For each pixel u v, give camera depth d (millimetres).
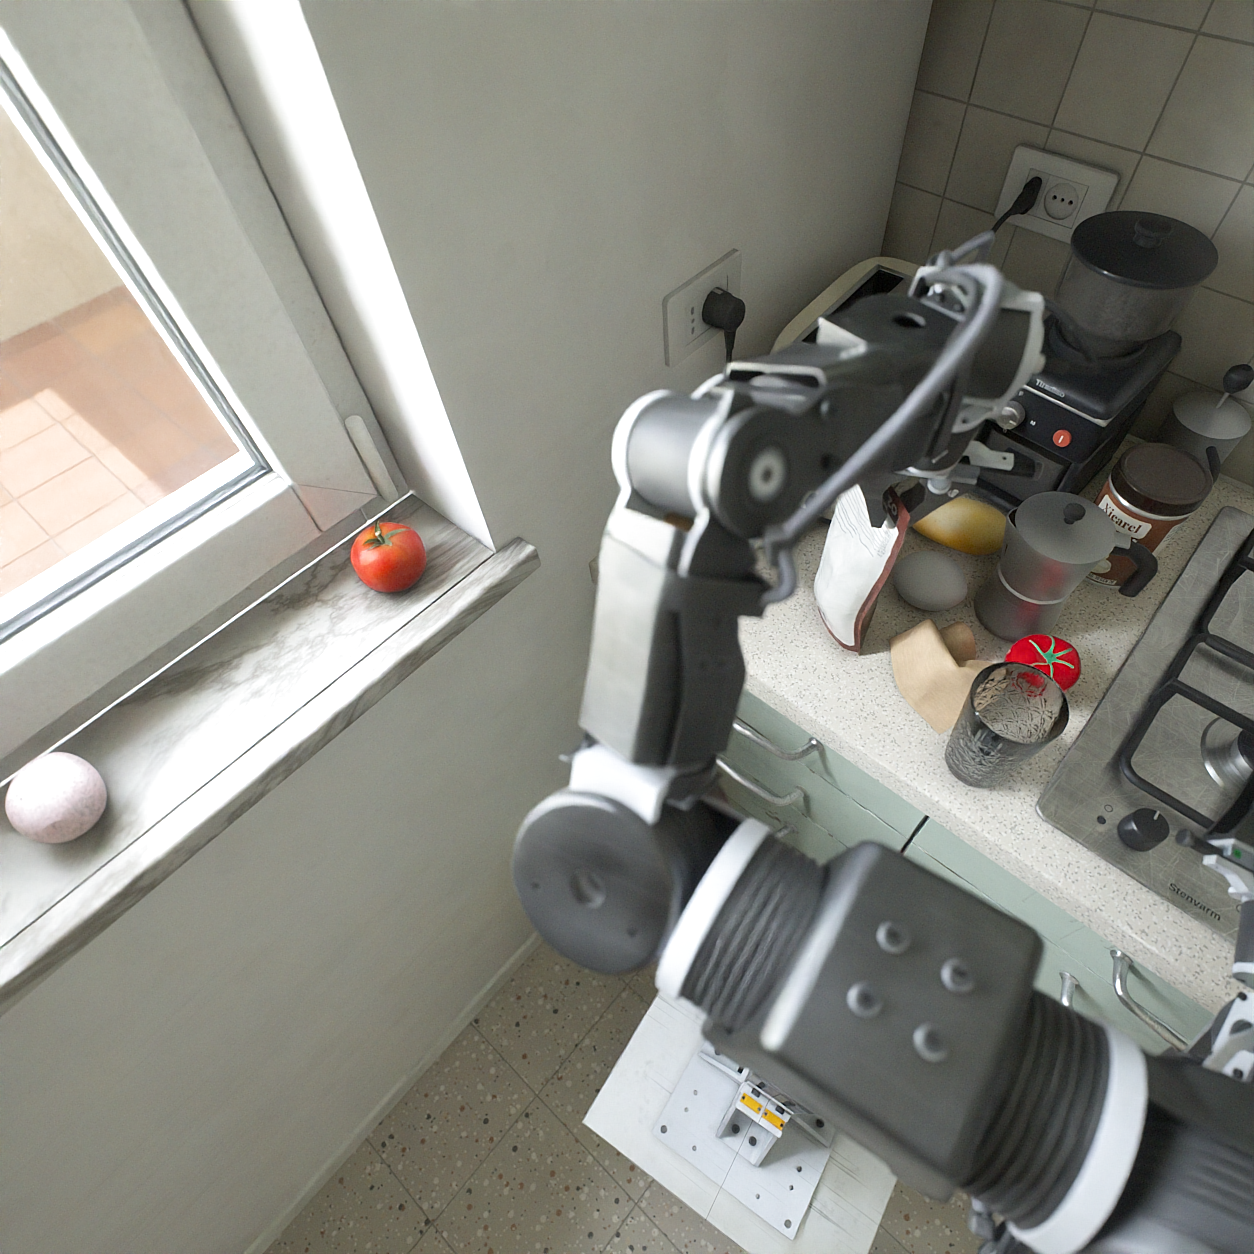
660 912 361
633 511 377
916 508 598
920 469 528
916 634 770
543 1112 1349
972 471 548
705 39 583
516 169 517
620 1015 1433
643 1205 1272
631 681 357
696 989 360
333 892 836
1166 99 719
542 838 384
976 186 882
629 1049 983
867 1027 308
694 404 342
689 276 729
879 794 841
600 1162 1307
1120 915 642
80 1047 657
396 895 953
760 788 981
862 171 870
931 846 842
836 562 719
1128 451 757
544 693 965
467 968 1294
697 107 616
